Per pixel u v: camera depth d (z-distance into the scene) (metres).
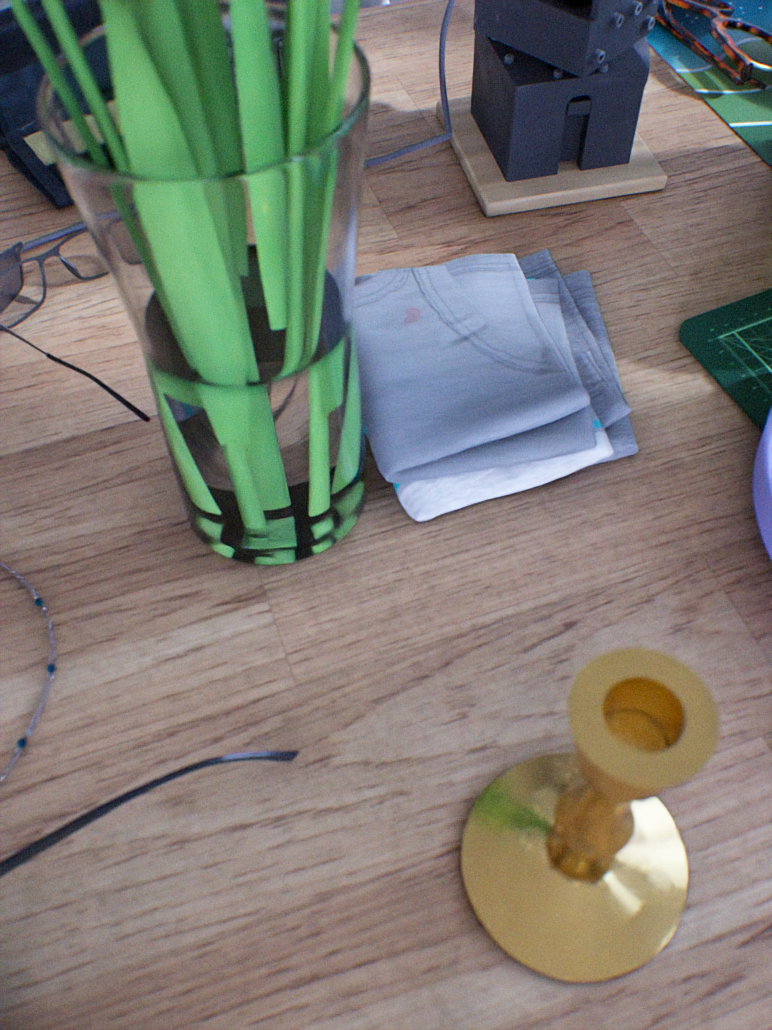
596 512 0.486
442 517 0.485
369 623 0.451
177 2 0.322
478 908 0.374
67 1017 0.357
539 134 0.601
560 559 0.470
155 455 0.512
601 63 0.572
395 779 0.408
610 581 0.462
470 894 0.377
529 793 0.395
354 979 0.363
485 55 0.613
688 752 0.266
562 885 0.367
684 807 0.399
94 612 0.457
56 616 0.457
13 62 0.650
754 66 0.683
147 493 0.498
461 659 0.440
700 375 0.538
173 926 0.375
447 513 0.487
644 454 0.506
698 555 0.470
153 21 0.280
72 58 0.309
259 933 0.373
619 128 0.610
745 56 0.679
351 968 0.365
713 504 0.487
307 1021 0.355
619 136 0.615
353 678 0.435
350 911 0.377
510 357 0.513
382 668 0.438
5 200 0.642
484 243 0.606
